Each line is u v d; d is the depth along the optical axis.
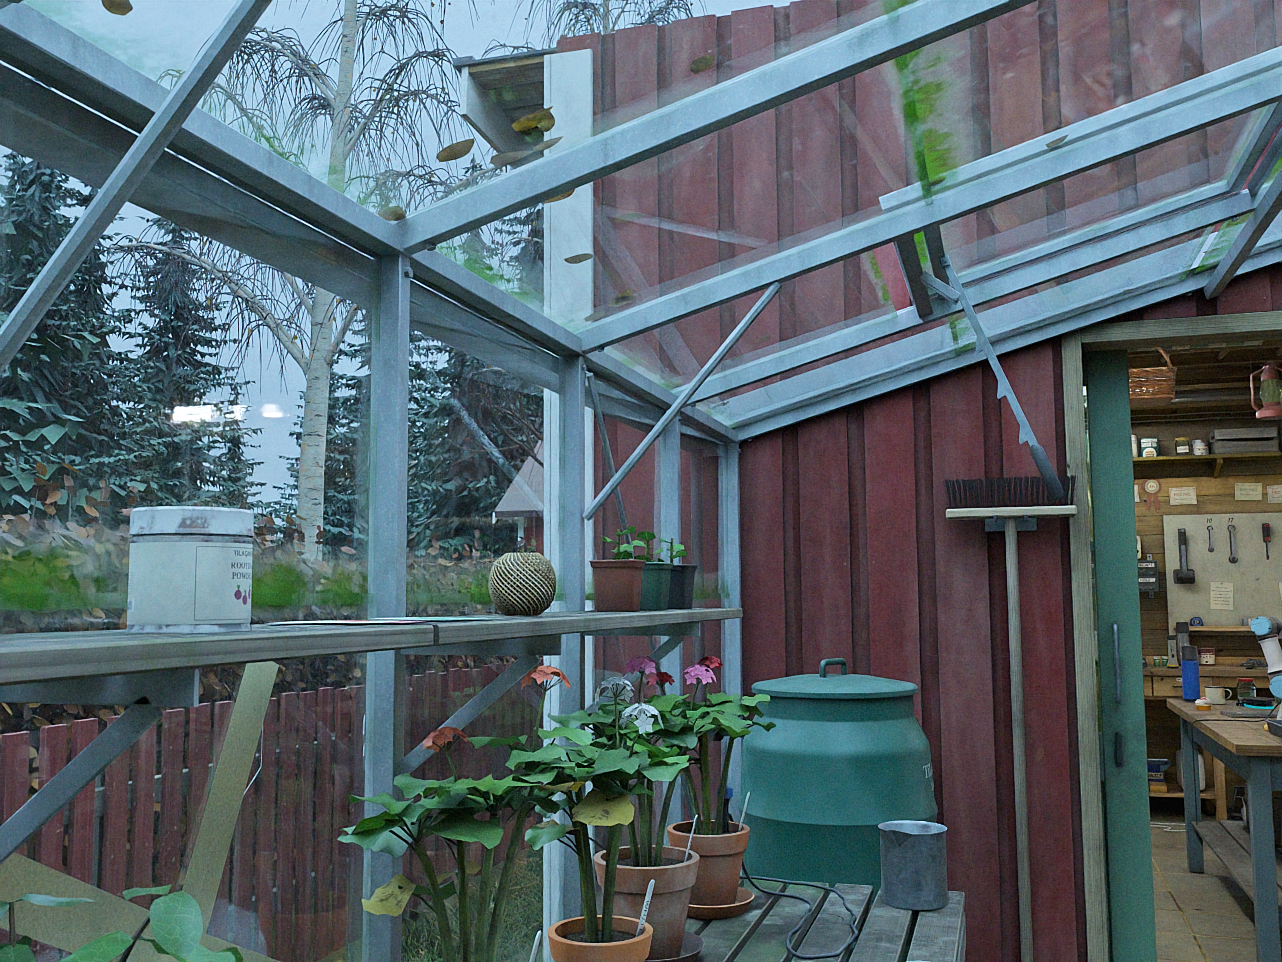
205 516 0.789
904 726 2.457
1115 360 2.945
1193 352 6.036
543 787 1.157
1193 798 5.554
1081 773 2.756
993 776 2.814
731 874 1.915
